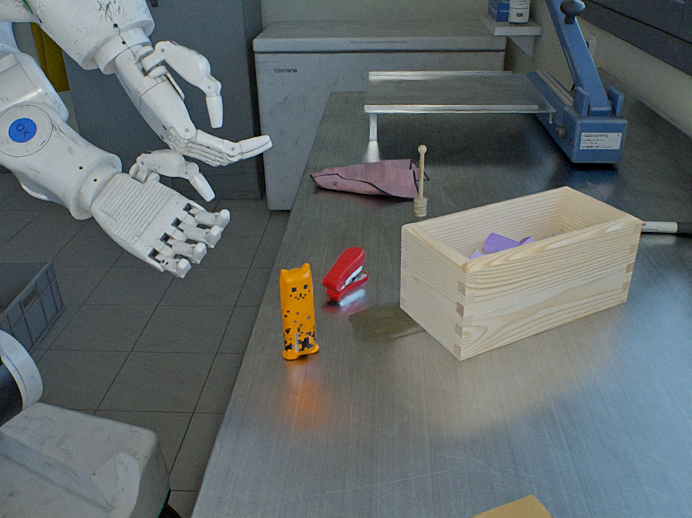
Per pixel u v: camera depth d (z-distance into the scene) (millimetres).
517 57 2770
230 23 2957
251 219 3184
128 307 2481
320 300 778
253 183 3329
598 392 618
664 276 811
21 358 1088
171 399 1999
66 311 2464
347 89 2880
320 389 631
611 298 744
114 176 673
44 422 1359
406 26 3031
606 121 1124
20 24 3450
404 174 1116
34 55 3527
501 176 1131
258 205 3338
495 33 2336
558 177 1122
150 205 663
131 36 590
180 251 650
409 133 1363
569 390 621
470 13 3314
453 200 1040
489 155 1230
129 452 1279
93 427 1344
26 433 1330
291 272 636
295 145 3016
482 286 635
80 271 2746
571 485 517
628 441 559
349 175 1132
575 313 723
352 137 1346
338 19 3362
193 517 497
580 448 553
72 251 2916
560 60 2074
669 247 881
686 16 1159
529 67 2534
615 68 1567
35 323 2247
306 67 2843
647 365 652
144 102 591
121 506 1228
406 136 1345
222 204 3361
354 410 603
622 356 667
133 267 2768
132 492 1240
